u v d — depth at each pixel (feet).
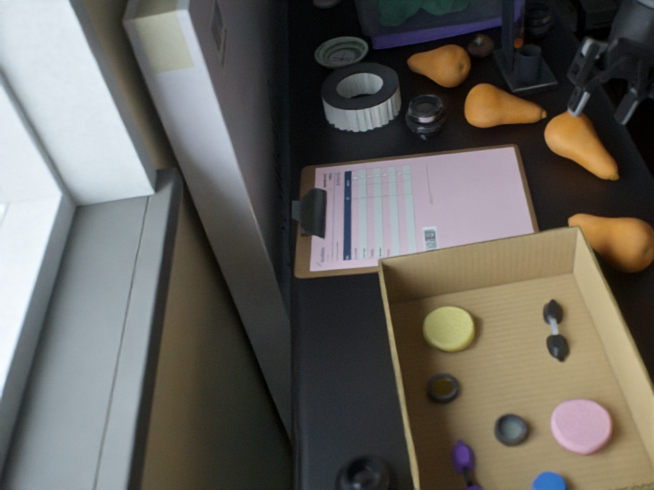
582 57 3.053
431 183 3.475
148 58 2.706
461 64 3.869
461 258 2.855
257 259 3.508
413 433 2.594
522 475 2.418
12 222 2.690
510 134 3.642
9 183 2.710
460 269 2.900
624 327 2.438
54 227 2.652
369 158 3.695
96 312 2.454
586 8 7.717
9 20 2.288
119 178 2.771
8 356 2.238
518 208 3.267
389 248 3.233
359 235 3.317
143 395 2.207
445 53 3.849
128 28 2.616
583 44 3.041
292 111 4.106
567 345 2.723
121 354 2.311
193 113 2.892
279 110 4.743
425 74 4.026
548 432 2.507
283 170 4.504
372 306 3.039
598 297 2.661
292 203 3.582
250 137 3.488
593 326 2.773
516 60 3.977
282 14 5.842
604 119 3.602
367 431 2.646
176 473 2.688
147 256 2.600
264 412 4.412
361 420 2.681
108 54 2.617
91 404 2.195
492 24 4.308
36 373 2.314
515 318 2.859
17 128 2.534
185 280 3.172
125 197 2.840
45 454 2.099
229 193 3.201
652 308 2.799
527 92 3.812
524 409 2.583
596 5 7.726
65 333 2.412
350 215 3.416
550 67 3.970
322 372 2.855
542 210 3.250
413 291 2.975
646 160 6.742
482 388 2.671
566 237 2.813
